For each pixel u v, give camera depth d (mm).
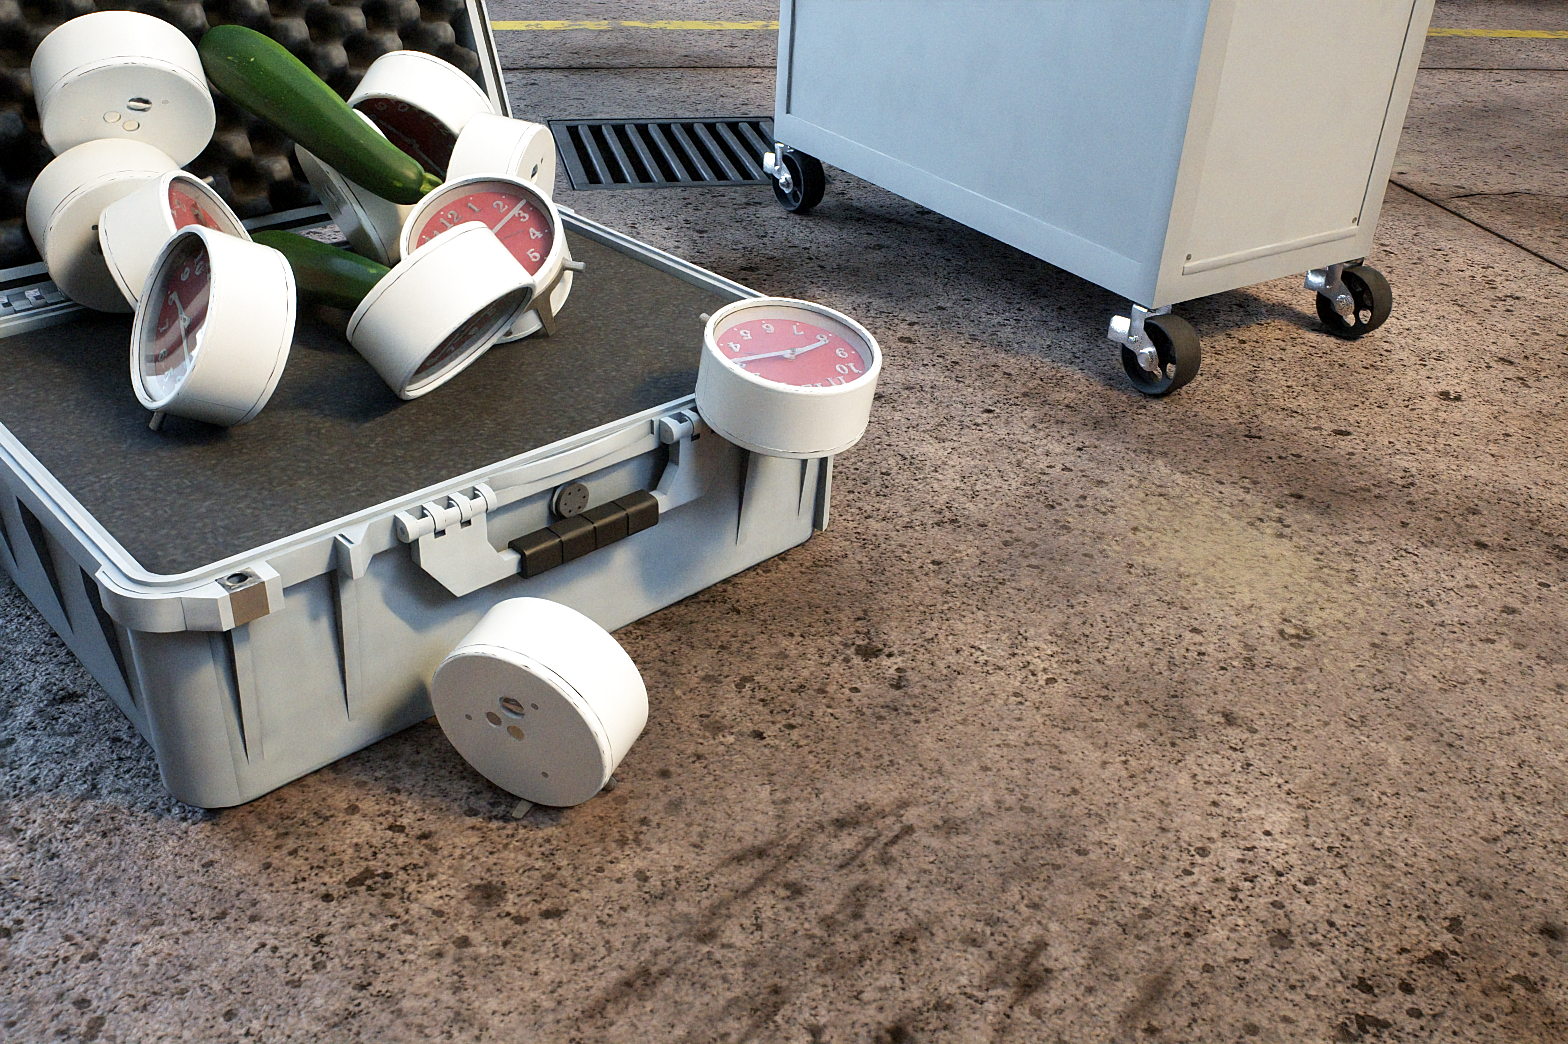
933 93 1448
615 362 938
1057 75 1299
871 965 695
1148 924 727
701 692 880
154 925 692
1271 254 1336
